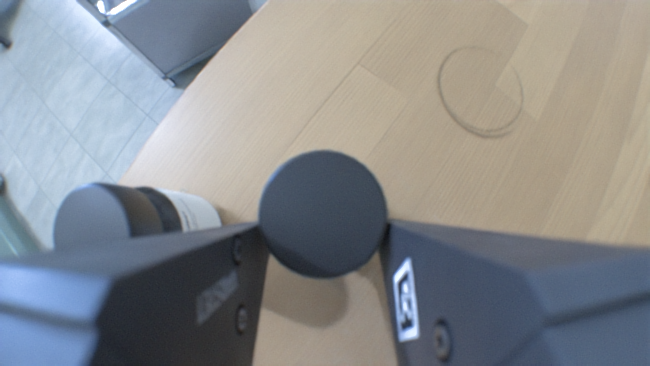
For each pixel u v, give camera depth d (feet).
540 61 0.669
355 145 0.638
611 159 0.646
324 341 0.597
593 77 0.669
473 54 0.665
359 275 0.612
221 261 0.198
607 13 0.697
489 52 0.667
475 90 0.655
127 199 0.305
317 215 0.294
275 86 0.649
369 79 0.653
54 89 3.735
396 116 0.646
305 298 0.606
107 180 3.604
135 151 3.647
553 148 0.645
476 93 0.655
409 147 0.639
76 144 3.649
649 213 0.633
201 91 0.648
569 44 0.678
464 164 0.637
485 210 0.628
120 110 3.703
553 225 0.626
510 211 0.628
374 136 0.641
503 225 0.625
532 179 0.636
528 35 0.676
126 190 0.325
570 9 0.692
